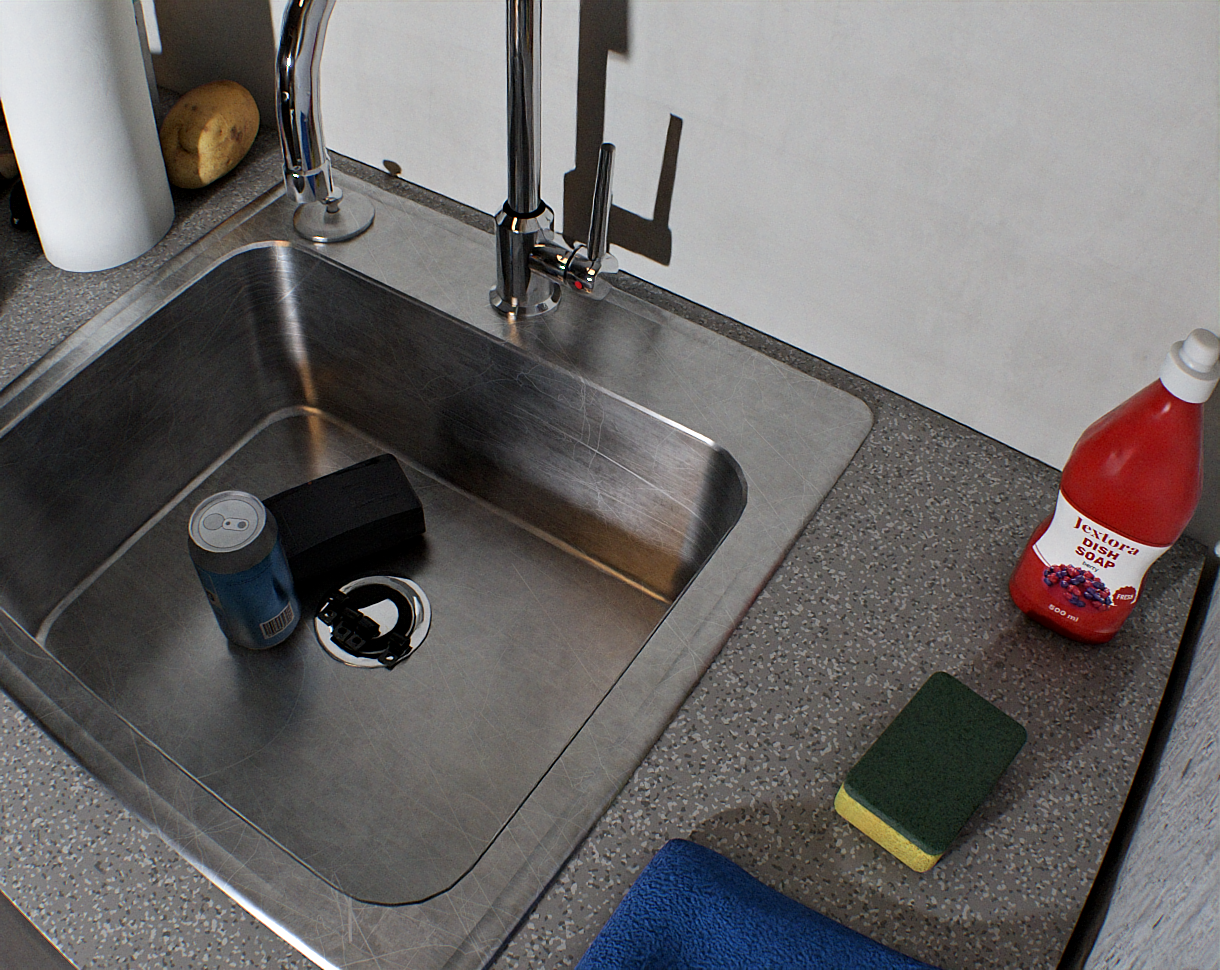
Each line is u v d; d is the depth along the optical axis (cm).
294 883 52.5
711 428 74.9
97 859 52.2
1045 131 59.6
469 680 80.8
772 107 69.1
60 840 52.6
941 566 68.4
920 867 54.2
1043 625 65.2
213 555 72.4
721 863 53.2
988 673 63.3
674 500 79.3
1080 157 59.3
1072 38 54.9
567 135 80.1
